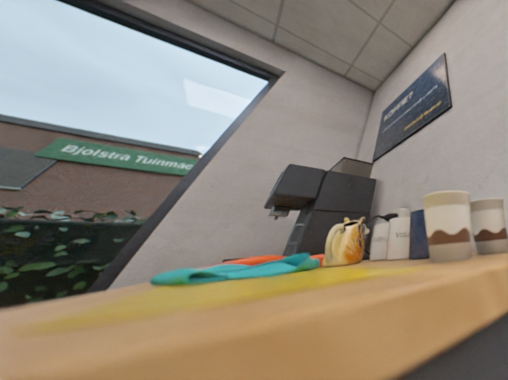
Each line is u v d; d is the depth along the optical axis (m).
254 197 1.045
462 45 1.031
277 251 1.003
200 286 0.157
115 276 0.708
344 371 0.059
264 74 1.494
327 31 1.555
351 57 1.779
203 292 0.117
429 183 0.738
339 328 0.063
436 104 0.936
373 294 0.077
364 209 0.851
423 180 0.775
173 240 0.795
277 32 1.525
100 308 0.083
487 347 0.107
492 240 0.281
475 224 0.303
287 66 1.573
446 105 0.862
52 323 0.059
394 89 1.635
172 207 0.885
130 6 1.067
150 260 0.734
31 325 0.061
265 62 1.459
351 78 1.989
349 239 0.384
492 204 0.310
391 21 1.532
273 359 0.051
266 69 1.512
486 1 1.043
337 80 1.877
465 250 0.222
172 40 1.202
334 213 0.759
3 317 0.076
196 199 0.896
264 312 0.062
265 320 0.054
